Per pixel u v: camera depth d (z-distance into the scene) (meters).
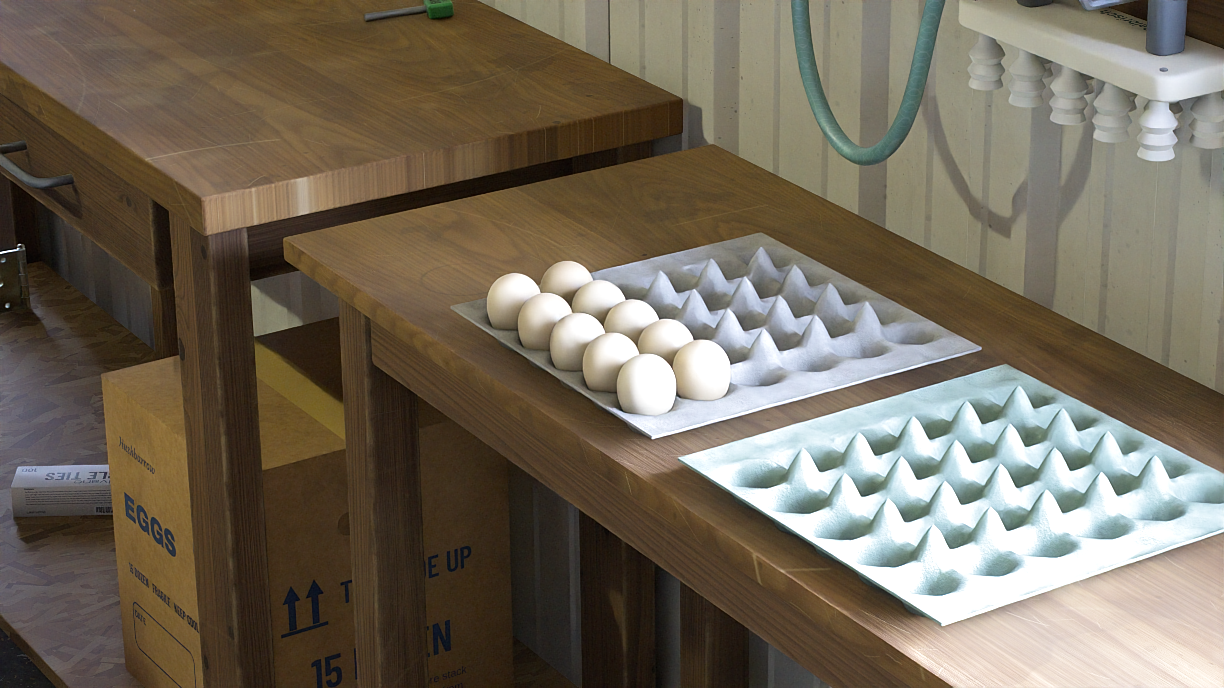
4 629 3.469
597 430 2.248
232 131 2.795
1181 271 2.345
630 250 2.588
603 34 3.011
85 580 3.546
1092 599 1.994
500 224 2.649
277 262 2.866
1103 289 2.429
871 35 2.607
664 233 2.624
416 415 2.666
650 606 3.108
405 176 2.734
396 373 2.583
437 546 3.134
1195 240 2.324
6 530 3.669
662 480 2.168
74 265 4.479
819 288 2.443
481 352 2.387
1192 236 2.326
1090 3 2.137
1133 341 2.414
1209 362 2.311
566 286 2.382
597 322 2.298
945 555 1.992
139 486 3.187
